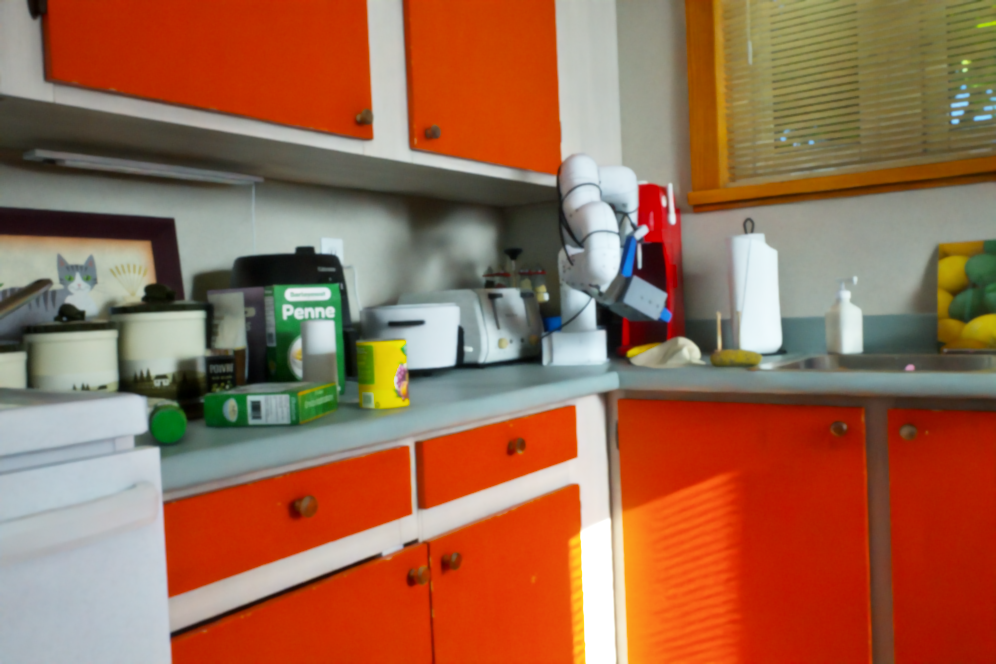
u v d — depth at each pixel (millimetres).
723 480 1621
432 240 2286
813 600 1532
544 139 1964
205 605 979
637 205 1874
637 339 2178
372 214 2098
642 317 1756
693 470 1656
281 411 1100
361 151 1502
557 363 1943
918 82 1908
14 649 711
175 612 948
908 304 1921
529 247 2520
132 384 1374
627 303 1705
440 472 1300
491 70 1796
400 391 1249
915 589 1430
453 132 1687
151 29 1150
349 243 2032
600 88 2230
